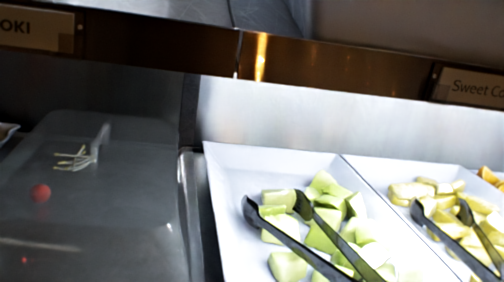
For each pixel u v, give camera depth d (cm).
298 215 65.1
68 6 26.5
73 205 58.8
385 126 90.8
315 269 46.8
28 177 64.4
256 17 35.2
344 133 89.9
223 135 85.9
